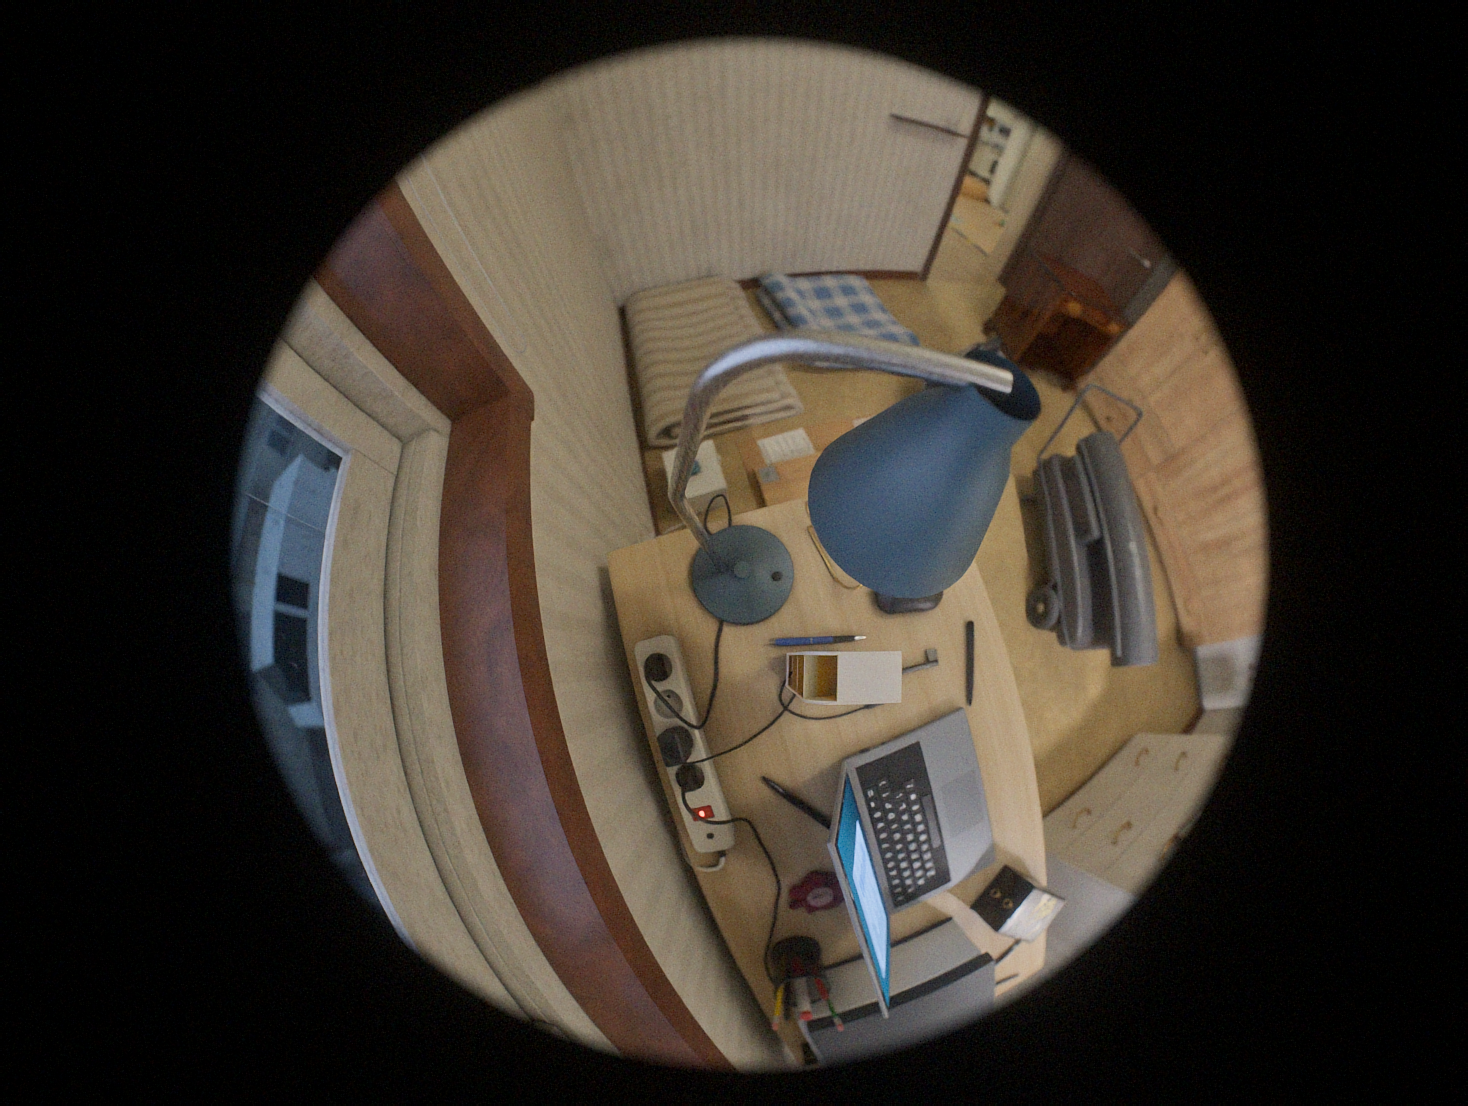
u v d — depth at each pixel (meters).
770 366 1.430
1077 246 1.109
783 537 0.534
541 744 0.247
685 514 0.303
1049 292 1.055
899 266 1.723
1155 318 0.774
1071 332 1.380
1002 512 1.328
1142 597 0.735
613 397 1.032
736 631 0.494
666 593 0.510
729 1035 0.198
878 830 0.391
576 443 0.590
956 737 0.428
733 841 0.372
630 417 1.294
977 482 0.141
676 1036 0.135
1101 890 0.403
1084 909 0.435
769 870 0.389
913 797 0.403
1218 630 0.789
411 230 0.133
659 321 1.497
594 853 0.241
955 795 0.400
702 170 0.997
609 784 0.344
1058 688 1.099
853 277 1.624
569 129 0.621
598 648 0.463
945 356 0.111
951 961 0.239
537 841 0.213
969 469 0.138
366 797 0.136
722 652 0.486
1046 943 0.476
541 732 0.255
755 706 0.464
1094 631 0.937
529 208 0.415
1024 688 1.110
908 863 0.370
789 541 0.532
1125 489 0.840
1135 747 0.865
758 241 1.447
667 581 0.515
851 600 0.506
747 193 1.160
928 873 0.361
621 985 0.163
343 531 0.196
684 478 0.237
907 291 1.787
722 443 1.415
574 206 0.807
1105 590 0.904
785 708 0.455
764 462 1.381
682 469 0.223
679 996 0.196
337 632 0.170
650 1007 0.153
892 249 1.590
